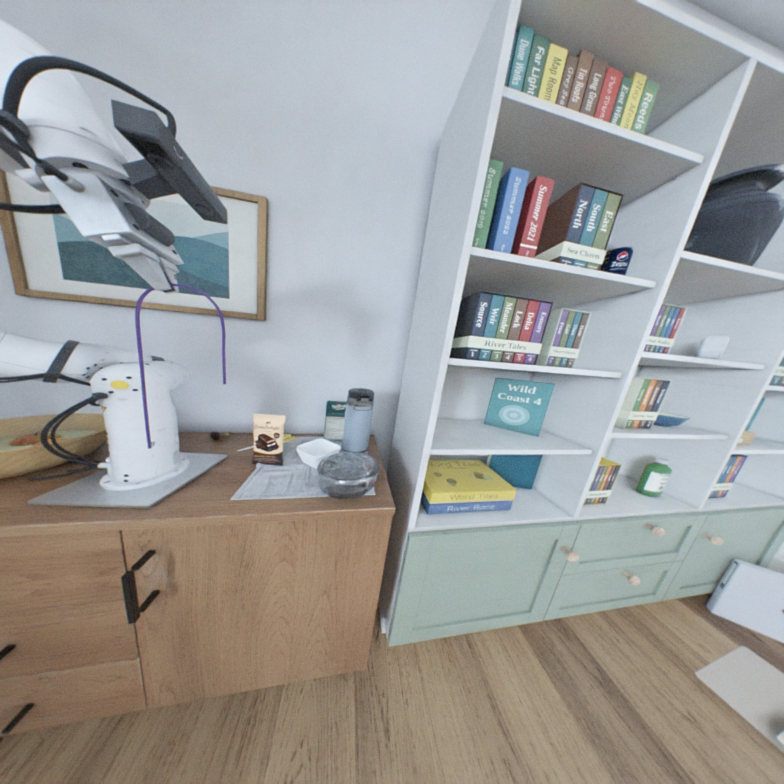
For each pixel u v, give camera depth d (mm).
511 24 346
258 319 658
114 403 371
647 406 667
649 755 510
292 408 754
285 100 563
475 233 459
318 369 737
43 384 620
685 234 486
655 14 379
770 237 569
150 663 417
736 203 564
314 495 434
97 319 606
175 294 615
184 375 484
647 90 453
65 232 547
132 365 380
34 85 177
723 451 706
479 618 666
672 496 803
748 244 569
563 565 662
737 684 643
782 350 626
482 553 603
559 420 719
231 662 449
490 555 610
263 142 575
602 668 655
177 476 449
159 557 369
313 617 457
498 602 665
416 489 529
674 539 741
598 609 752
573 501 651
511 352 547
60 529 326
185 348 658
